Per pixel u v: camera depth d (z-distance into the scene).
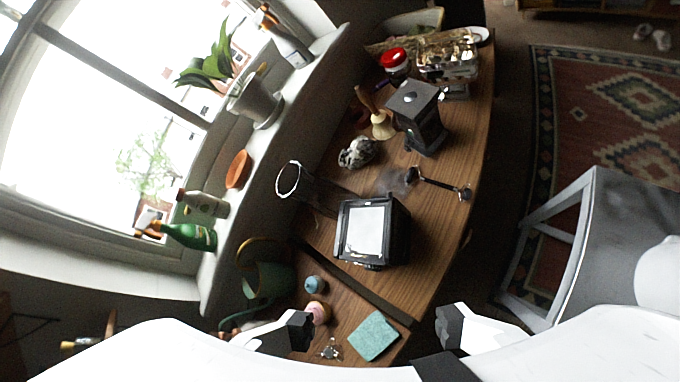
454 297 0.748
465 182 0.307
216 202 0.416
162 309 0.320
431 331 0.737
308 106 0.527
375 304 0.375
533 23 0.788
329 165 0.553
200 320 0.411
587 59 0.482
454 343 0.058
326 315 0.362
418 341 0.749
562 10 0.539
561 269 0.453
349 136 0.547
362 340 0.298
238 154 0.491
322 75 0.509
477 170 0.298
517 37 0.881
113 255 0.288
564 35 0.600
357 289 0.427
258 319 0.504
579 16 0.494
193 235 0.385
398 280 0.319
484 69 0.339
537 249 0.566
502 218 0.737
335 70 0.555
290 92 0.484
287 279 0.454
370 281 0.351
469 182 0.301
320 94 0.543
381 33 0.561
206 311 0.389
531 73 0.774
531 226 0.545
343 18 0.504
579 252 0.168
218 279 0.407
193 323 0.394
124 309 0.240
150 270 0.369
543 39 0.724
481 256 0.745
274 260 0.584
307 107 0.525
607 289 0.105
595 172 0.170
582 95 0.515
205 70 0.274
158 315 0.311
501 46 0.968
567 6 0.493
